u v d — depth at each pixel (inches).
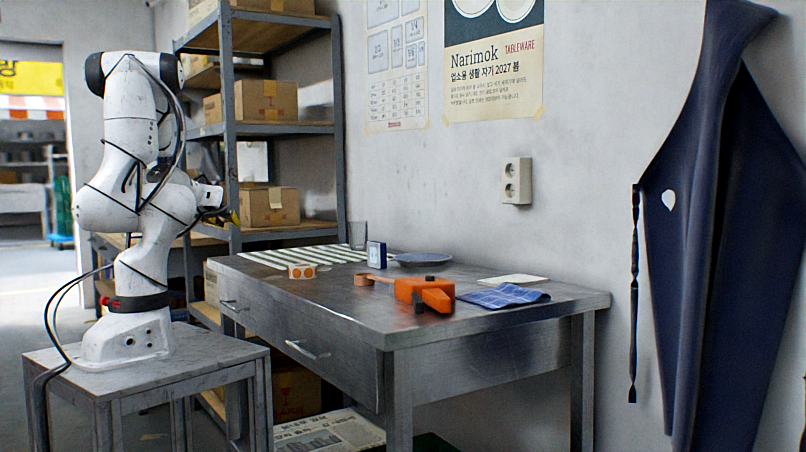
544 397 64.34
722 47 41.57
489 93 68.18
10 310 208.33
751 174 42.07
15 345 165.59
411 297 51.14
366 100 91.52
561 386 62.18
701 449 44.97
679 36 48.68
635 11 51.88
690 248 43.18
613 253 55.57
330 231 97.80
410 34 80.46
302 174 113.67
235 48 115.67
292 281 64.28
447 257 72.89
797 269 42.16
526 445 67.22
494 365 52.22
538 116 62.12
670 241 50.61
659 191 51.12
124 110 53.53
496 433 71.43
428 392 48.81
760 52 43.58
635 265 51.65
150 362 53.78
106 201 52.94
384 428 87.50
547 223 62.20
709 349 44.29
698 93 45.92
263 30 101.15
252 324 70.48
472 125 71.13
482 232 70.98
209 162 154.41
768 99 43.35
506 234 67.53
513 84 64.87
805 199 41.58
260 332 68.29
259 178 133.54
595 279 57.53
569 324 56.63
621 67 53.45
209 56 125.45
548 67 60.59
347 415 90.51
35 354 56.84
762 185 41.87
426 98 78.42
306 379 99.38
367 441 81.80
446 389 49.73
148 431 109.09
